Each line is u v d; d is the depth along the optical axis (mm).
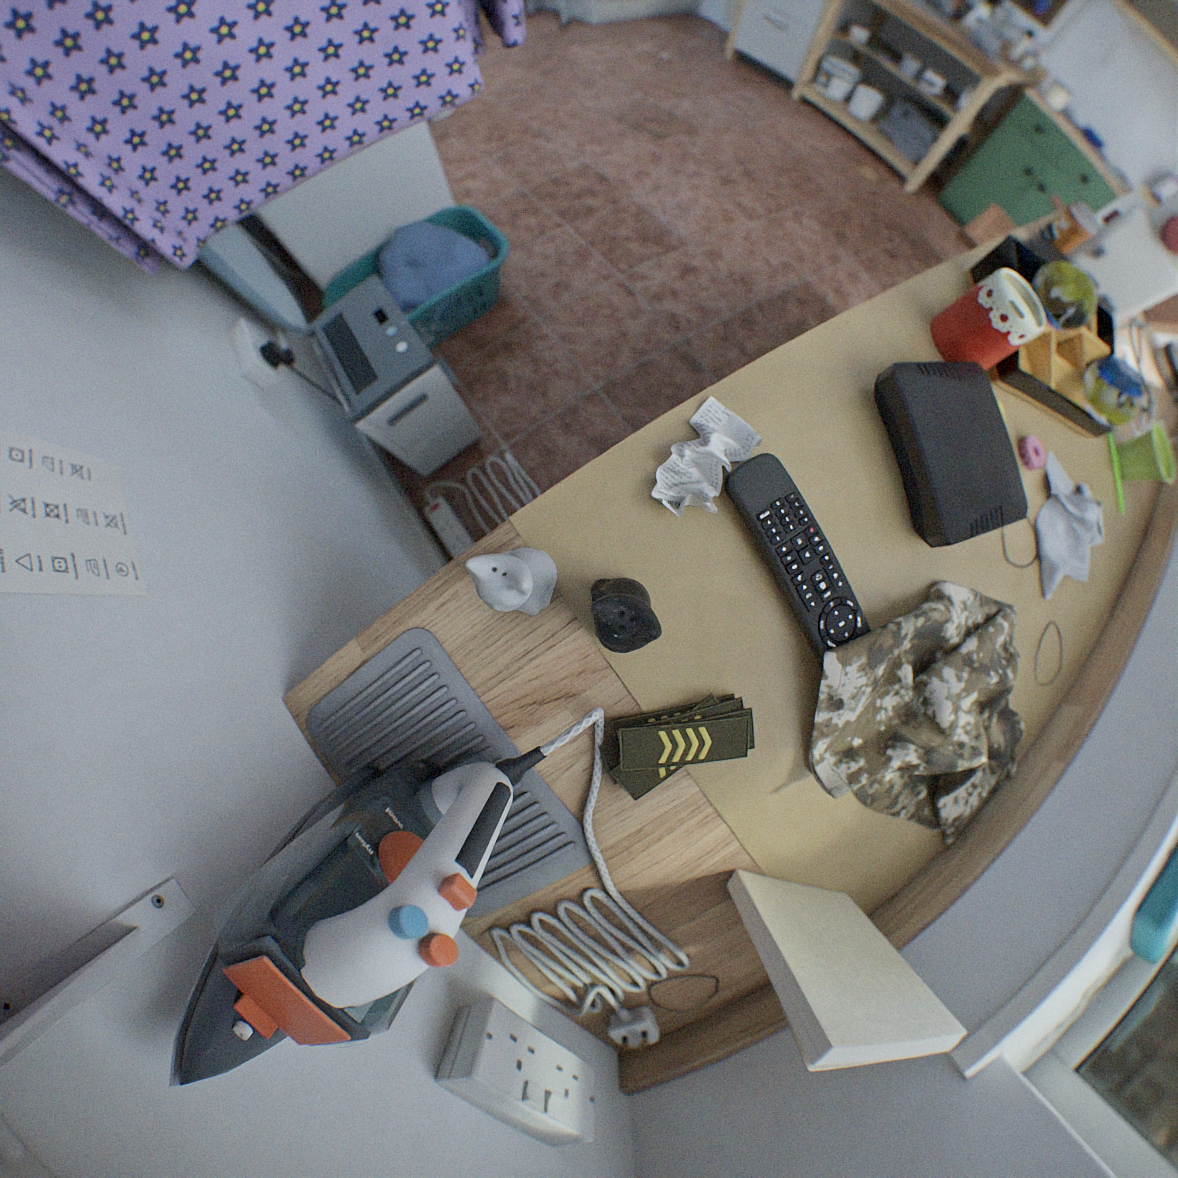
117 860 110
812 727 337
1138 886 113
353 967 106
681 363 1267
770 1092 202
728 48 1274
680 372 1266
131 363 285
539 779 333
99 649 168
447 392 902
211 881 159
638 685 338
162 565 263
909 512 344
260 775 259
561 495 343
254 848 208
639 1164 170
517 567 236
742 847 334
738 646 339
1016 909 211
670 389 1264
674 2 1269
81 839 96
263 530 458
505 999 291
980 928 226
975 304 271
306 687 337
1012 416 350
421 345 756
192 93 111
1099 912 128
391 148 776
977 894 261
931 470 295
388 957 112
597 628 241
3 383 114
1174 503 307
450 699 335
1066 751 285
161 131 123
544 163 1302
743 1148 154
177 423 352
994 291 242
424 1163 96
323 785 320
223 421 462
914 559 343
